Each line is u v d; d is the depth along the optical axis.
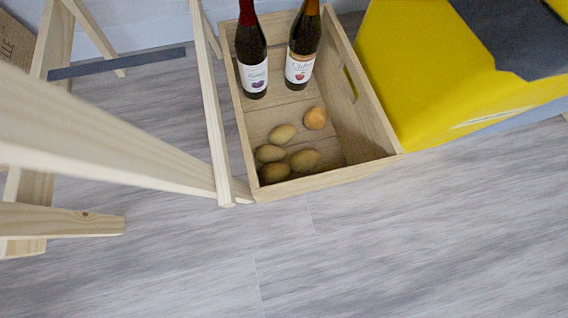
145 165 0.161
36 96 0.100
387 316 0.426
